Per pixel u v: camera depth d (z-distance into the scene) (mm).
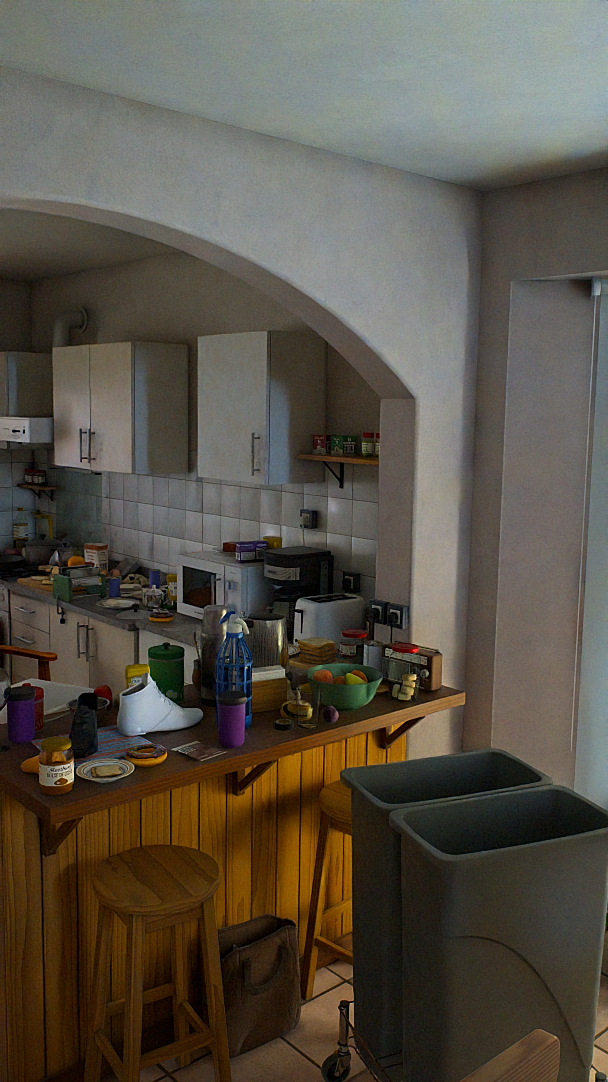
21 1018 2425
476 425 3358
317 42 1969
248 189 2615
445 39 1941
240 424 3853
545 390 3222
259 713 2831
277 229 2695
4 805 2334
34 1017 2450
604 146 2693
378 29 1896
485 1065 1313
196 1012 2791
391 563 3301
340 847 3140
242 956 2666
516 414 3254
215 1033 2386
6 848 2348
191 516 4727
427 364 3168
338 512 3922
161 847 2526
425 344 3151
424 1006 2165
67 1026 2518
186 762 2429
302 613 3537
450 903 2062
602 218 2936
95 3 1797
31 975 2431
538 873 2127
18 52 2054
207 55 2052
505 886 2099
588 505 3235
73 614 4478
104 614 4232
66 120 2249
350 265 2893
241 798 2834
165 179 2441
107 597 4610
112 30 1925
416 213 3058
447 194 3144
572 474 3235
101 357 4627
